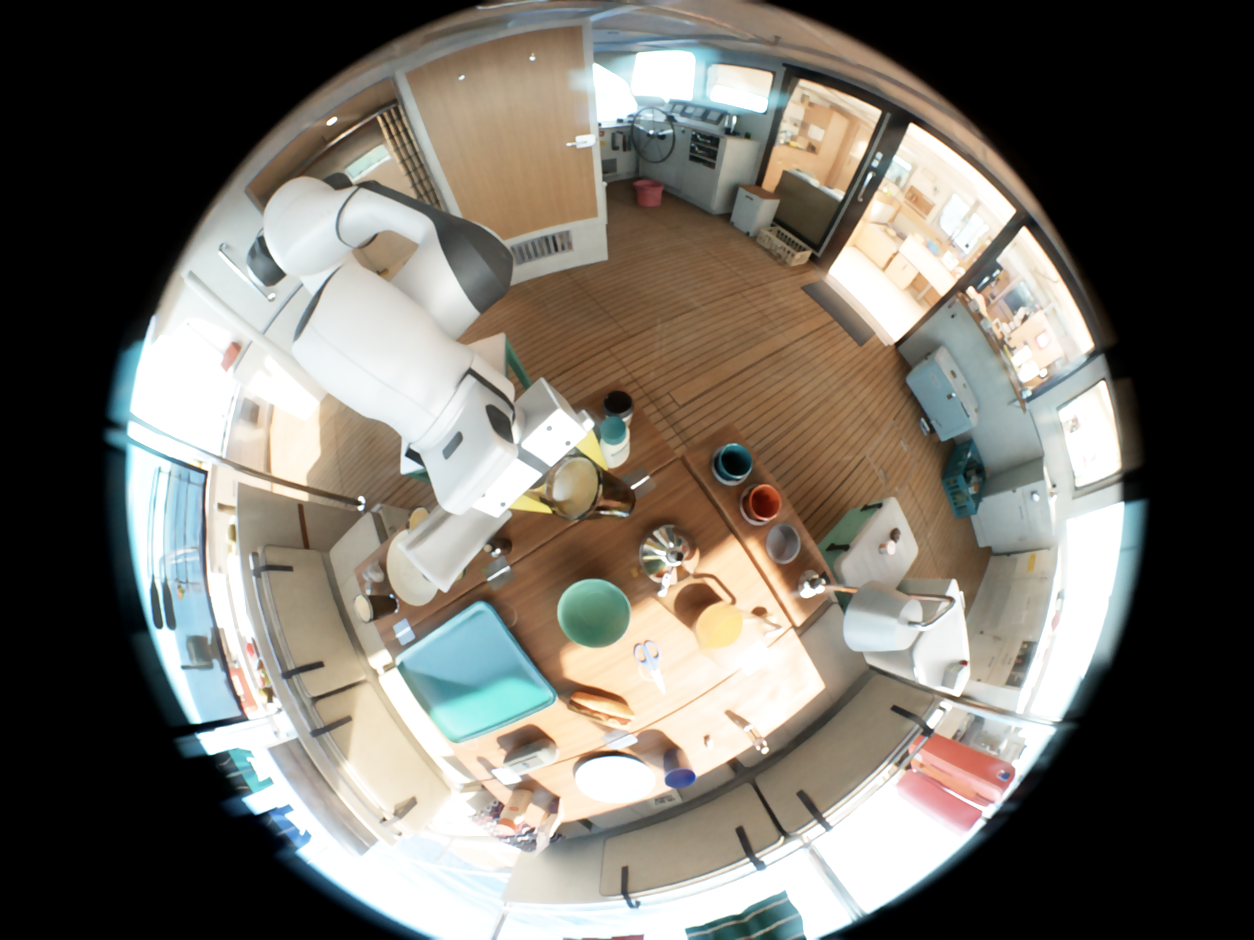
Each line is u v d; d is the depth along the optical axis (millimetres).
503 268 188
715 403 1492
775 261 1847
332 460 1470
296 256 88
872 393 1524
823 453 1420
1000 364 683
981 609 947
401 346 124
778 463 1409
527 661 539
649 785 439
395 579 574
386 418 147
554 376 1547
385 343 115
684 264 1791
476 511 553
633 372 1543
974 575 1141
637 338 1602
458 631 555
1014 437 746
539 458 241
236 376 635
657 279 1741
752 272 1786
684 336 1604
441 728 472
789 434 1448
